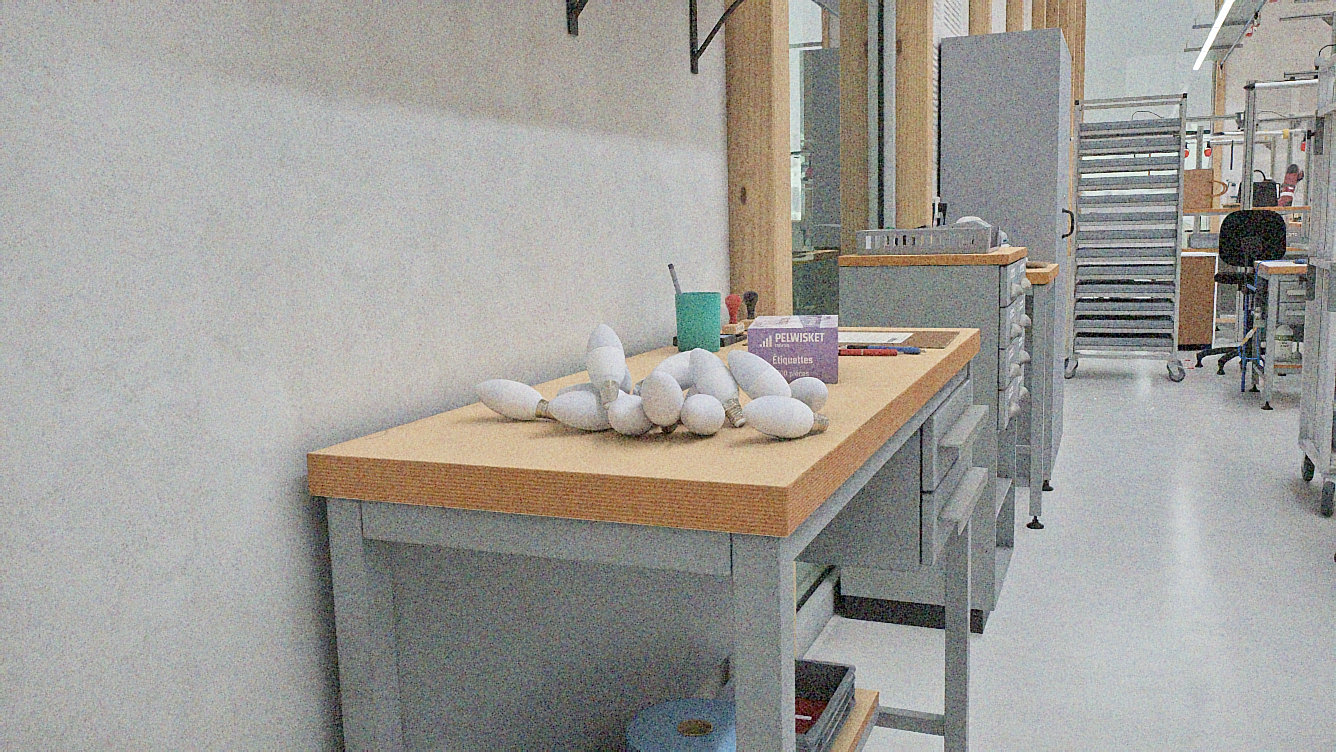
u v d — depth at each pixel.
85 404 0.804
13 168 0.747
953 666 1.970
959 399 1.767
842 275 2.860
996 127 4.280
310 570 1.034
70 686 0.799
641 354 1.675
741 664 0.867
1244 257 7.082
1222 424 5.537
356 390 1.089
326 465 0.988
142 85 0.842
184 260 0.885
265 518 0.978
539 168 1.416
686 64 1.876
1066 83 4.624
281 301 0.988
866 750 2.256
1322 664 2.615
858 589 2.965
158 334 0.863
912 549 1.569
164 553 0.875
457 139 1.241
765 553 0.846
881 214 3.664
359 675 1.022
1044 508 4.060
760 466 0.892
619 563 0.897
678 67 1.843
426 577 1.122
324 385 1.045
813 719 1.888
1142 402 6.231
